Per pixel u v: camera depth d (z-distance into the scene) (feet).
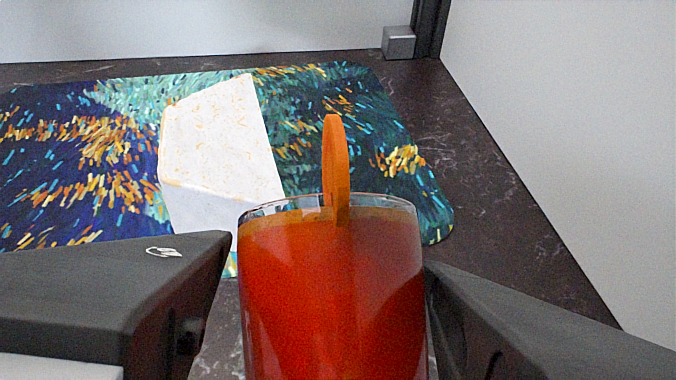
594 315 0.955
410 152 1.291
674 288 0.807
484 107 1.405
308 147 1.289
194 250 0.266
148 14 1.524
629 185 0.882
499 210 1.159
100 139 1.278
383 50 1.702
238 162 0.961
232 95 1.127
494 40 1.315
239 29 1.607
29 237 1.027
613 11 0.885
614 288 0.945
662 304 0.834
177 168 0.927
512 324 0.215
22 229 1.042
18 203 1.098
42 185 1.143
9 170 1.176
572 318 0.244
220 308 0.932
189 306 0.235
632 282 0.897
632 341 0.218
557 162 1.086
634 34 0.842
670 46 0.773
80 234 1.039
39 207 1.091
